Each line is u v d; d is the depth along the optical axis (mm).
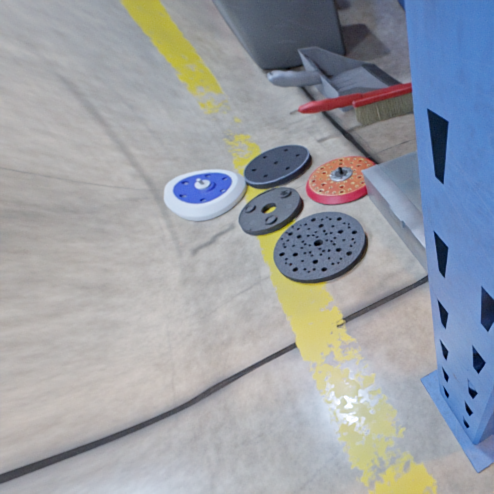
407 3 77
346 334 408
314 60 815
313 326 416
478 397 207
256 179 576
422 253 428
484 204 90
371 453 333
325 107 621
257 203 542
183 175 583
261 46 830
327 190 541
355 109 675
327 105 620
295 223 505
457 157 90
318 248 474
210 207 539
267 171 587
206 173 587
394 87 662
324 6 849
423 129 99
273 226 504
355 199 539
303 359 392
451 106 79
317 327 415
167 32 858
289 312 429
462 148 86
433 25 71
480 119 72
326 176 563
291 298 441
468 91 70
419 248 429
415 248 446
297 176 591
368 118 679
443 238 129
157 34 846
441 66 74
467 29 63
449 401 328
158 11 886
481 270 112
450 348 209
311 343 403
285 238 488
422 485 316
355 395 366
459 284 137
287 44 846
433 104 85
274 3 814
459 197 101
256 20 813
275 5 816
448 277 145
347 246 472
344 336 406
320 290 445
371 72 842
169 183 568
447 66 72
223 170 593
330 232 490
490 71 61
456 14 64
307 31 851
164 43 836
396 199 455
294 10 829
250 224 513
